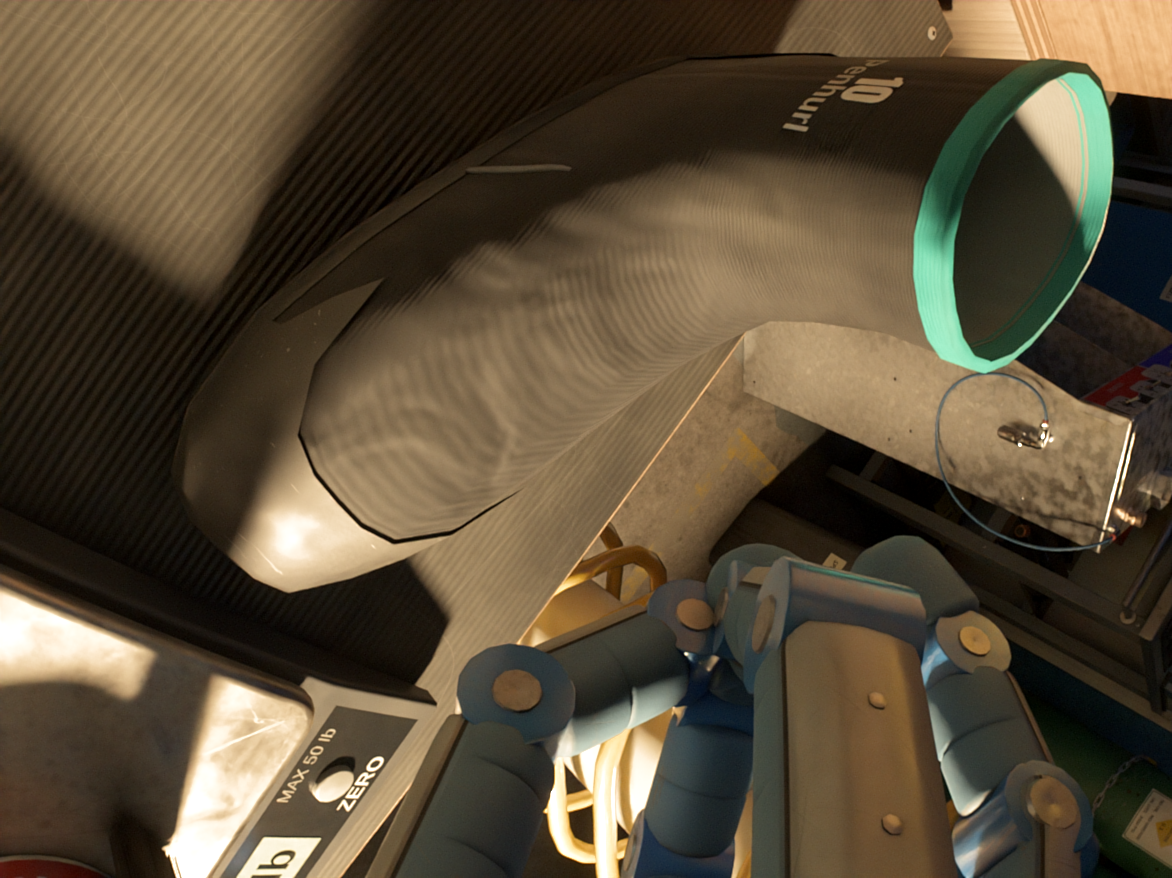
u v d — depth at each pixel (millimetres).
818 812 70
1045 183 238
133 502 272
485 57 287
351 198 279
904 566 154
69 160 223
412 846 98
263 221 265
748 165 227
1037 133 231
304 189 269
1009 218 249
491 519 362
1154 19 341
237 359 254
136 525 275
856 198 203
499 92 295
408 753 383
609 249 243
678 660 131
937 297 191
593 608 759
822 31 369
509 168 258
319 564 270
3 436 239
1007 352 218
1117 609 1481
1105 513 1148
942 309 192
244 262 266
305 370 236
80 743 236
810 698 81
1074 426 1159
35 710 224
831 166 209
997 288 239
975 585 2172
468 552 361
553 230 241
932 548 158
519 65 295
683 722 143
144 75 227
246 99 247
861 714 79
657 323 259
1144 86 382
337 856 381
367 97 269
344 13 254
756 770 83
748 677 101
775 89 238
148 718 247
